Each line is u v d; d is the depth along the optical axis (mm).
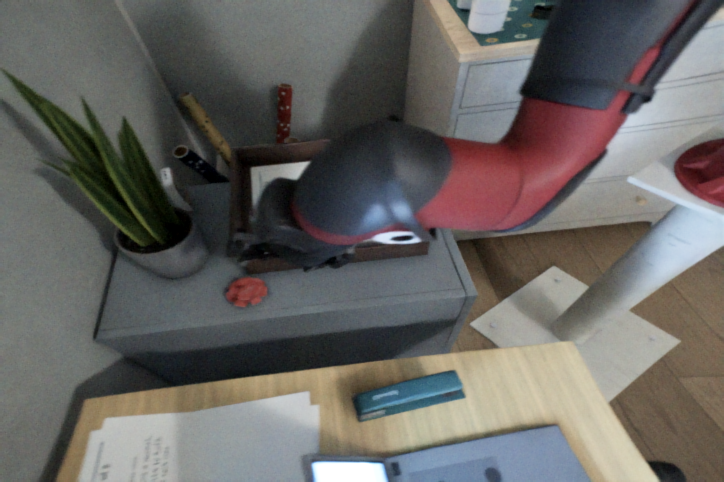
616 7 291
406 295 766
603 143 332
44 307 660
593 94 311
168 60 1328
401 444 580
